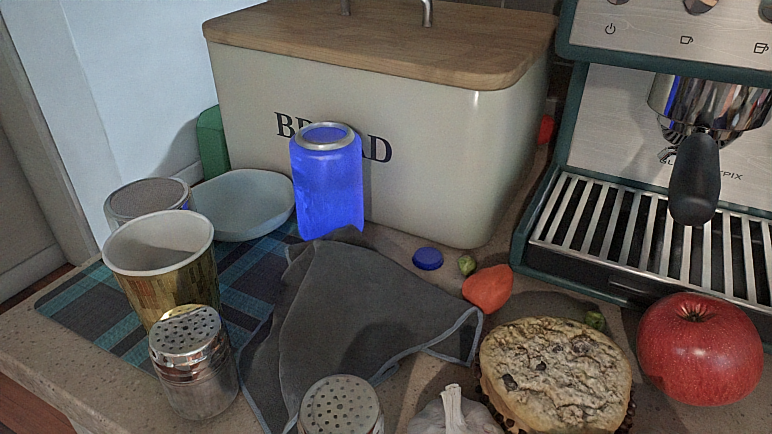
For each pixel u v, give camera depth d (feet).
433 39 1.590
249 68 1.703
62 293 1.502
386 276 1.428
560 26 1.160
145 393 1.228
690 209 0.983
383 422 0.940
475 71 1.347
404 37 1.608
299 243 1.559
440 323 1.382
